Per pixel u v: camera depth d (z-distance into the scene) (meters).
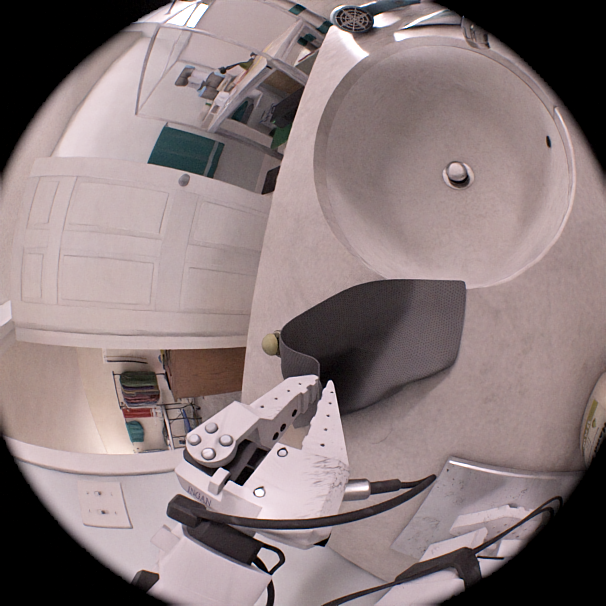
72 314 0.662
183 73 0.616
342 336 0.176
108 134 0.862
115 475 0.203
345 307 0.162
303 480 0.060
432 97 0.215
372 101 0.254
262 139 1.713
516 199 0.170
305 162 0.263
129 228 0.824
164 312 1.060
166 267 1.019
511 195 0.176
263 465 0.066
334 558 0.169
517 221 0.173
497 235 0.204
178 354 1.279
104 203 0.680
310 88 0.269
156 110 1.074
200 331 1.272
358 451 0.179
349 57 0.194
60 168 0.383
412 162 0.301
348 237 0.245
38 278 0.460
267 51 0.647
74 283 0.653
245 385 0.348
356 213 0.287
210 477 0.060
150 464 0.279
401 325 0.162
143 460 0.279
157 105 1.051
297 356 0.142
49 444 0.556
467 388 0.117
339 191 0.279
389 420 0.161
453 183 0.255
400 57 0.155
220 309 1.307
